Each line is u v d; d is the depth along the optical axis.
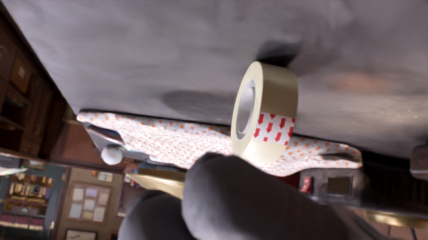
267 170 0.432
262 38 0.171
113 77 0.278
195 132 0.399
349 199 0.408
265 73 0.180
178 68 0.232
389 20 0.139
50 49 0.236
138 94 0.319
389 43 0.156
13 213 5.713
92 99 0.371
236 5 0.145
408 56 0.166
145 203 0.058
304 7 0.139
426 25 0.138
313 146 0.380
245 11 0.149
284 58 0.190
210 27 0.168
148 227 0.054
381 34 0.150
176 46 0.197
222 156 0.052
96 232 5.908
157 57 0.219
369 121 0.286
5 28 2.524
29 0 0.170
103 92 0.332
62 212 5.848
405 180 0.416
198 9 0.153
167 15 0.163
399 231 0.605
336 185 0.432
